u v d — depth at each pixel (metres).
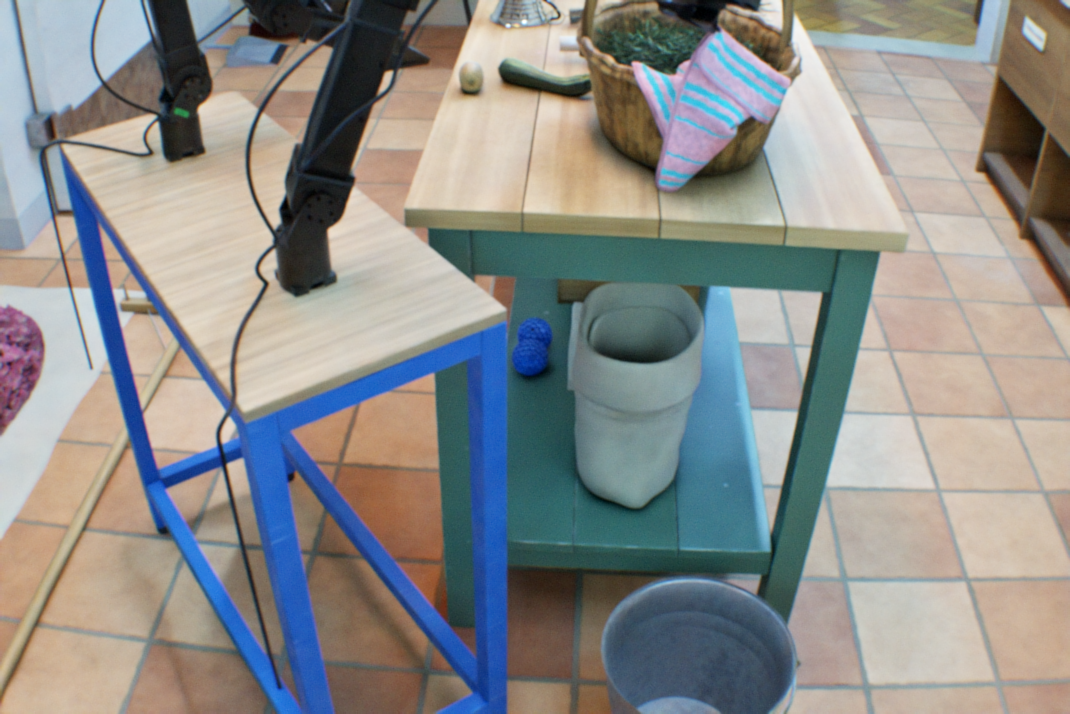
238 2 4.388
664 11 1.160
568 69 1.683
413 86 3.803
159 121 1.376
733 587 1.513
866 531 1.957
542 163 1.384
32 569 1.814
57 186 2.916
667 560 1.647
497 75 1.654
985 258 2.850
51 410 2.205
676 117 1.251
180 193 1.319
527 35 1.824
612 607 1.804
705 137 1.245
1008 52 3.034
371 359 1.026
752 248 1.317
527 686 1.658
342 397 1.025
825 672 1.678
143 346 2.421
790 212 1.287
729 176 1.366
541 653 1.717
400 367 1.054
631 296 1.734
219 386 1.005
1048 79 2.738
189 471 1.882
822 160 1.419
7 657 1.605
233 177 1.357
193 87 1.348
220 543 1.904
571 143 1.439
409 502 2.014
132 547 1.880
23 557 1.838
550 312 2.174
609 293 1.716
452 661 1.550
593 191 1.319
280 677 1.655
